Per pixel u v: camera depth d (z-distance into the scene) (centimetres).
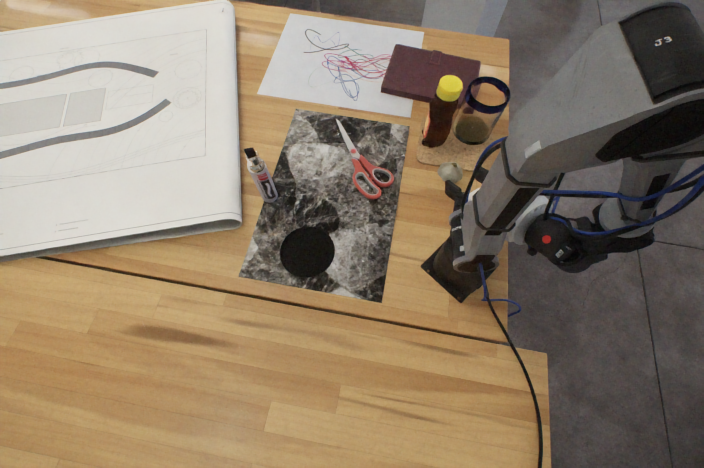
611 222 40.3
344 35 83.9
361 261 59.9
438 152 69.7
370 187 66.1
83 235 57.8
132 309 55.9
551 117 25.4
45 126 67.6
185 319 55.5
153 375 52.0
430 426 50.0
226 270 59.0
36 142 66.1
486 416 50.7
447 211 64.6
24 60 75.4
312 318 56.0
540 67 218.7
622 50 21.9
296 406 50.7
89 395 50.7
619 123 21.1
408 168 68.4
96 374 51.9
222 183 60.9
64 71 73.5
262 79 77.4
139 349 53.5
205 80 70.7
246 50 81.0
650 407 139.8
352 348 54.2
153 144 64.8
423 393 51.8
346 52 81.5
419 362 53.6
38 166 63.8
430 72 76.9
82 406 50.1
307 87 76.6
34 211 60.0
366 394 51.6
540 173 28.7
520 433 49.9
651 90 20.2
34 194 61.4
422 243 61.8
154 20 79.0
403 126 72.4
